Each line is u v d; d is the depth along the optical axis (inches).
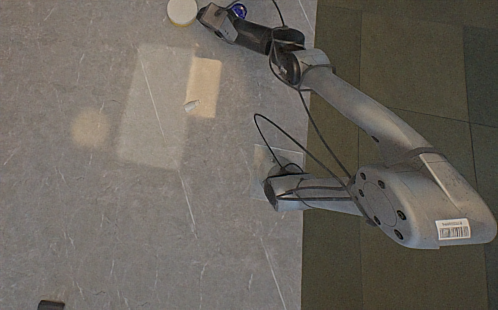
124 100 27.37
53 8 29.59
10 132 26.61
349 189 11.53
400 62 58.58
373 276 49.80
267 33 19.98
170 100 27.40
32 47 28.58
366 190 10.43
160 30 29.09
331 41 59.57
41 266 24.14
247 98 27.49
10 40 28.74
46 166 25.92
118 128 26.74
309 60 16.15
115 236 24.61
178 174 25.80
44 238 24.59
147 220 24.90
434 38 59.83
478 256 50.79
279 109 27.25
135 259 24.23
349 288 49.34
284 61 17.24
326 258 50.23
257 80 27.92
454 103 56.72
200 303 23.57
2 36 28.83
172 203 25.23
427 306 49.03
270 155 25.91
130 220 24.90
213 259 24.25
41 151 26.22
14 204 25.20
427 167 9.48
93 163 25.99
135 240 24.54
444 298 49.32
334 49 59.16
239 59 28.41
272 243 24.57
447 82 57.68
